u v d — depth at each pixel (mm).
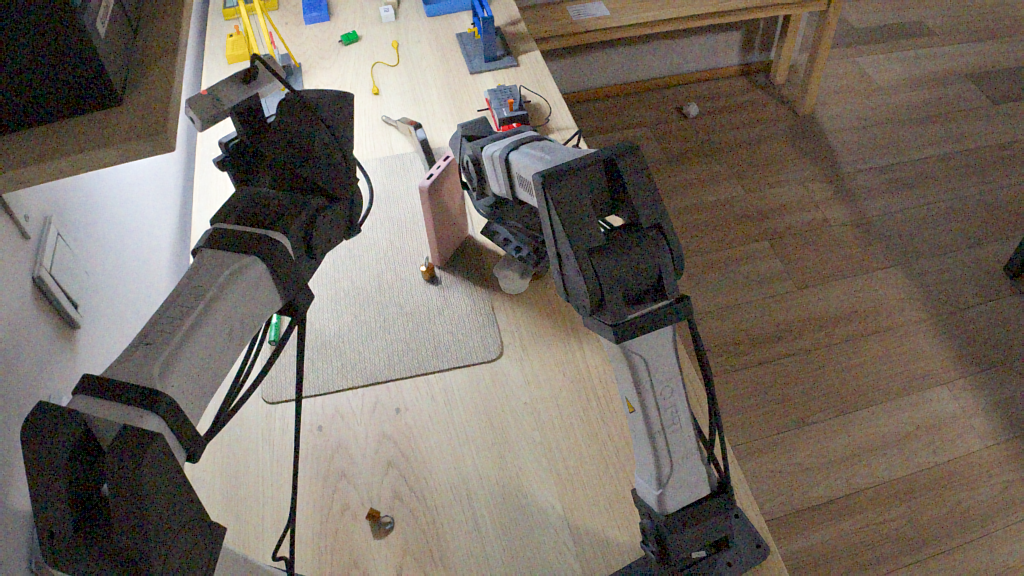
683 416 651
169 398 412
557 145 704
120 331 828
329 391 942
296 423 570
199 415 458
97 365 746
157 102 532
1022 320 1898
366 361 969
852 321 1918
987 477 1623
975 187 2226
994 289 1968
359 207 641
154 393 409
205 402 465
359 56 1417
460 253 1081
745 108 2486
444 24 1477
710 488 675
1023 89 2554
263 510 845
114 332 810
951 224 2127
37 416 395
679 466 658
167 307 468
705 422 901
